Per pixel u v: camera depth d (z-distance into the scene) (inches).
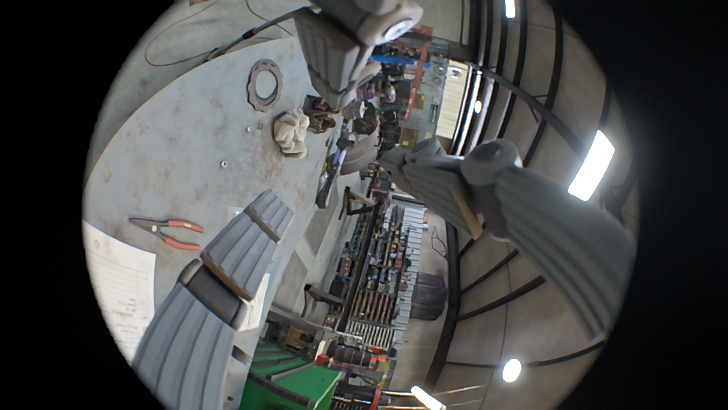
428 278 240.34
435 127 296.34
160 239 7.25
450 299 212.72
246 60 10.61
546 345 42.04
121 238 3.43
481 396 63.49
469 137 249.71
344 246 231.36
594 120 25.36
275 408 13.38
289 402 14.79
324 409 31.70
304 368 33.44
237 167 14.80
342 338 91.92
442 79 226.57
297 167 26.04
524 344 63.00
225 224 14.49
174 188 8.31
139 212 5.23
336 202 166.18
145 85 9.41
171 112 6.12
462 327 172.67
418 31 78.60
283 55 14.82
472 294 187.79
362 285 209.62
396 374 164.46
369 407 40.48
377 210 191.63
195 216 10.78
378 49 150.88
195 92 7.44
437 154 2.47
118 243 3.08
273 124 18.25
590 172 30.77
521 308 88.36
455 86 231.99
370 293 216.26
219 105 10.33
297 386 20.18
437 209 2.44
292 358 36.54
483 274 174.38
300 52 17.26
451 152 326.26
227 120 11.84
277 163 21.12
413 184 2.62
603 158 19.57
